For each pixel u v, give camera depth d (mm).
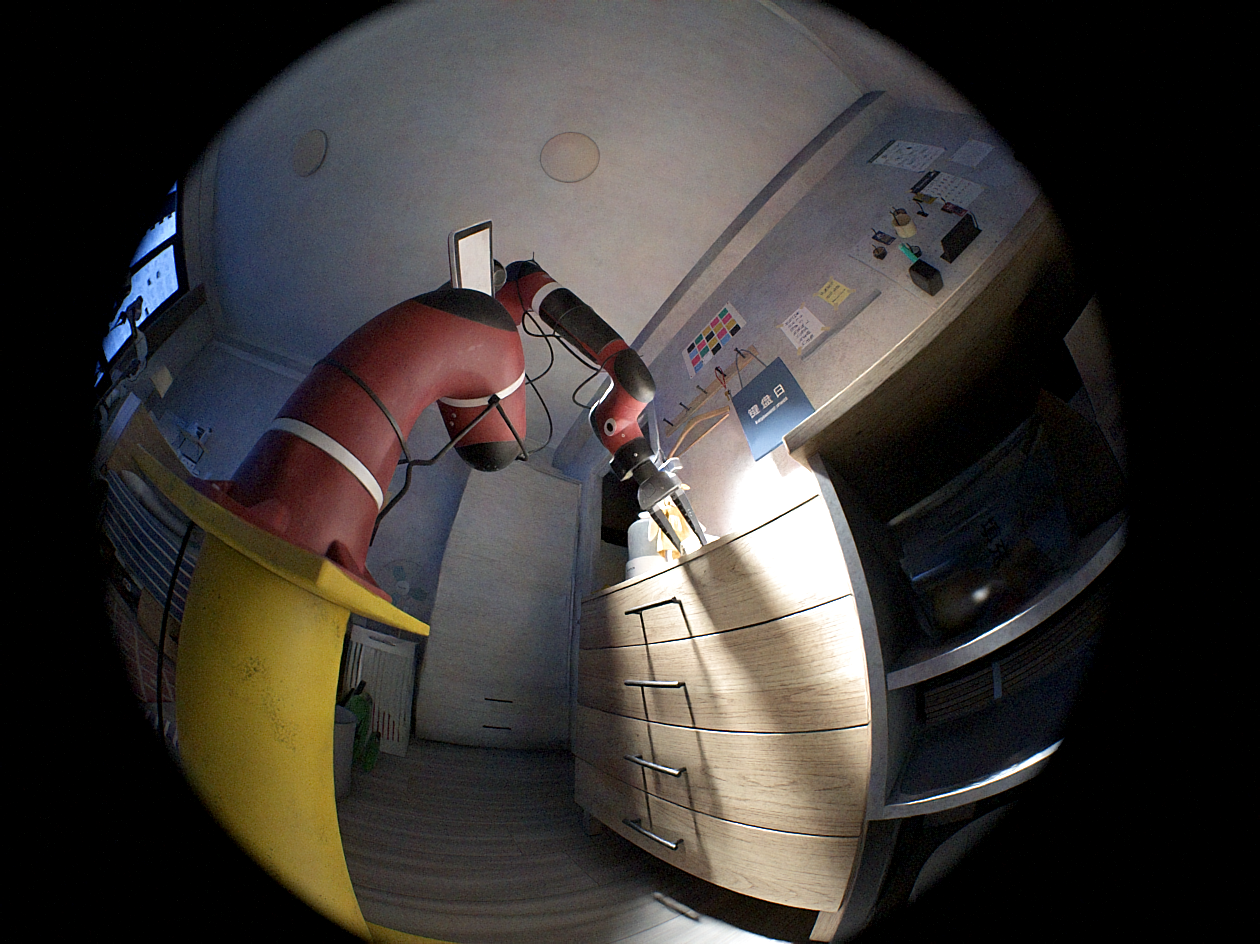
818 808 138
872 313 620
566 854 316
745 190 1112
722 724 332
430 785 525
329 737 88
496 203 1232
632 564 901
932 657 106
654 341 1899
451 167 959
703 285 1536
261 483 99
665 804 313
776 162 895
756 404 978
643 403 575
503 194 1188
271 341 1574
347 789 265
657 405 1767
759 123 695
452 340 251
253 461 101
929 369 159
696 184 1138
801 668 279
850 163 583
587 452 2633
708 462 1210
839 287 747
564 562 2023
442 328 237
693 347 1591
